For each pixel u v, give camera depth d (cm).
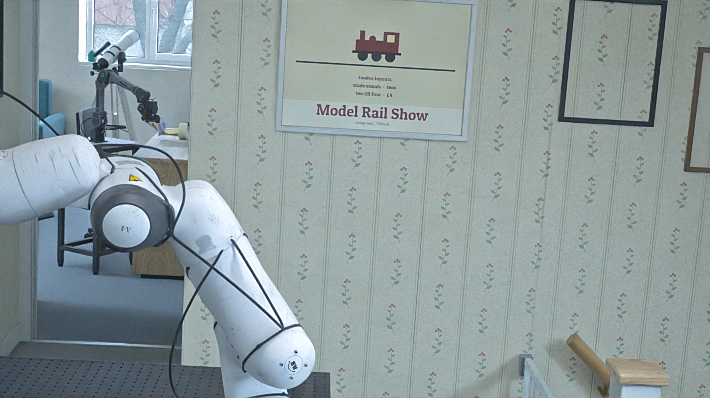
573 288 313.3
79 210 824.1
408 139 303.5
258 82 298.7
